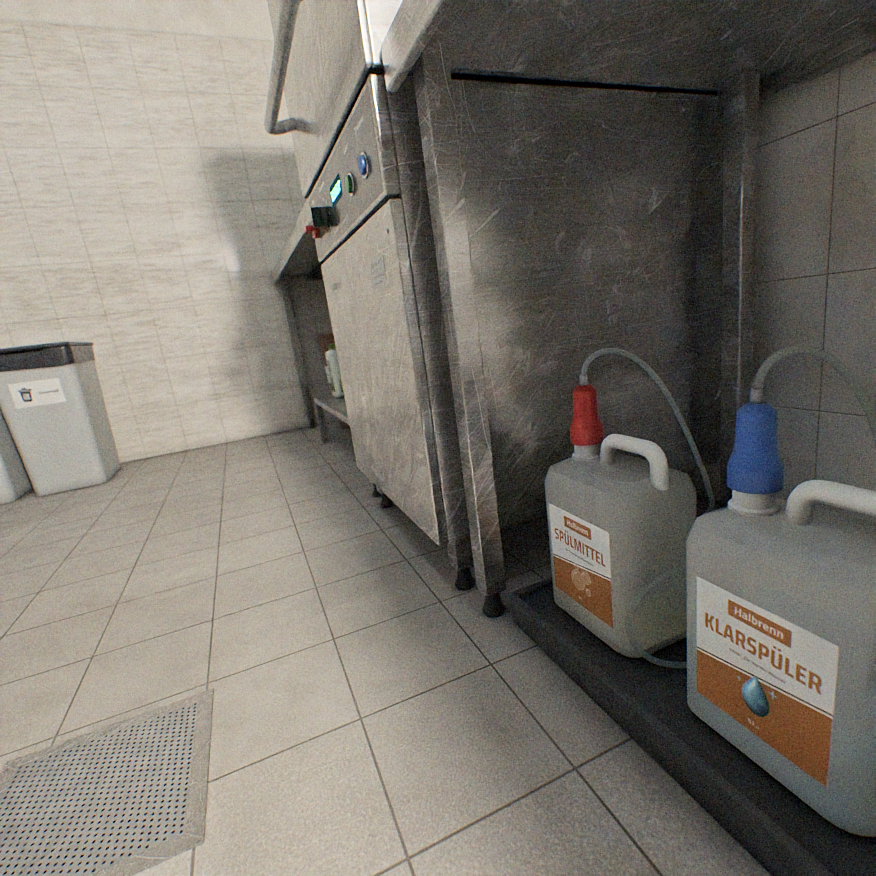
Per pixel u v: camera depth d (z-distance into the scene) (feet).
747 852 1.467
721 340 3.448
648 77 2.679
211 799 1.876
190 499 5.784
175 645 2.904
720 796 1.510
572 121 2.668
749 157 2.870
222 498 5.658
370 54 2.187
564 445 3.041
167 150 7.907
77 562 4.347
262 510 5.067
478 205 2.548
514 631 2.621
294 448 7.789
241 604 3.267
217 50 7.923
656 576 2.036
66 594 3.754
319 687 2.396
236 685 2.489
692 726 1.779
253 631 2.940
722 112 3.092
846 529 1.423
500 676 2.310
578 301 2.891
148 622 3.197
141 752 2.135
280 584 3.467
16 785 2.051
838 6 2.201
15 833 1.836
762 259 3.168
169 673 2.654
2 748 2.277
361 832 1.677
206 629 3.028
